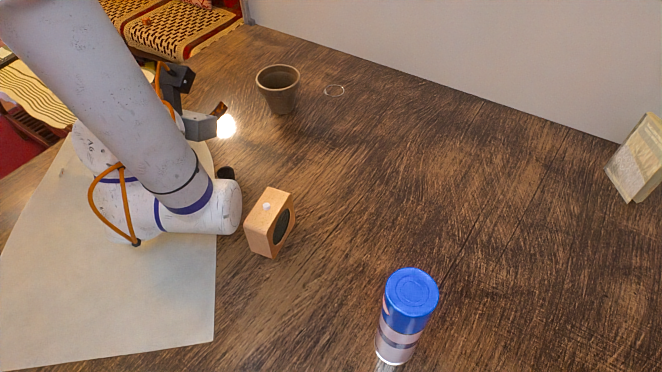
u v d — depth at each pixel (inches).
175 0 98.09
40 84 69.35
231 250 29.78
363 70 45.50
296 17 48.58
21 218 31.96
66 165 33.30
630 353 24.37
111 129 16.28
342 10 44.19
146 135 17.51
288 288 27.67
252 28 52.47
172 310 26.64
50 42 12.26
